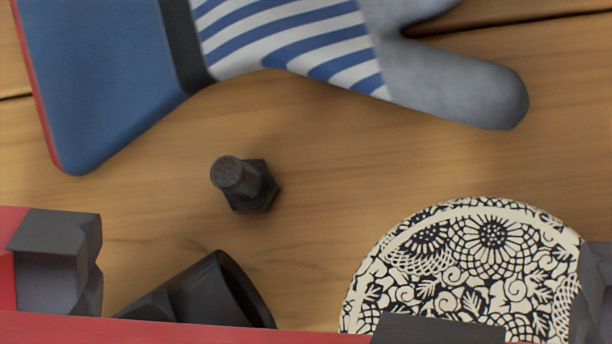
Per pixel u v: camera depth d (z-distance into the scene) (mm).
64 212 166
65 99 433
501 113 392
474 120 398
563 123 408
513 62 415
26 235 159
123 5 436
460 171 414
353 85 413
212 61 422
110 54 434
